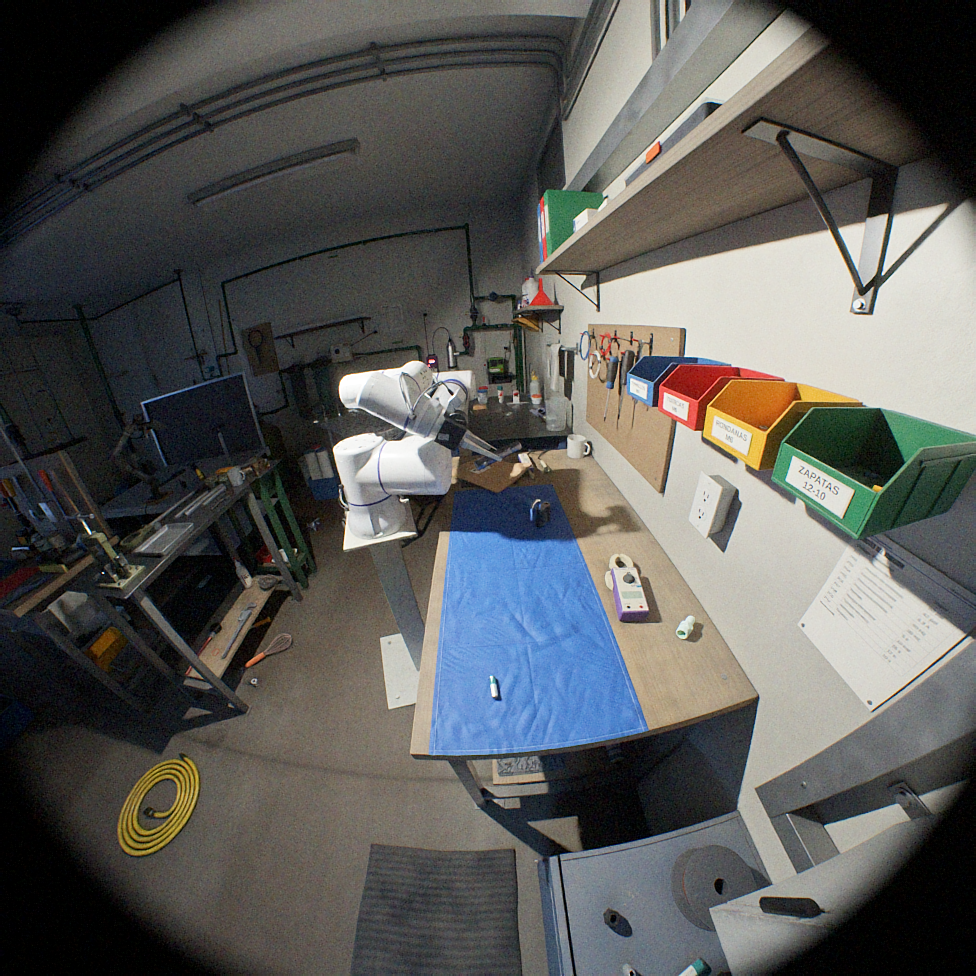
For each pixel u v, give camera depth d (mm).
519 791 757
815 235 245
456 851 699
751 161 198
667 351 655
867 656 227
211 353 2836
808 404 233
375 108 981
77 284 1558
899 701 163
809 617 321
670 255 571
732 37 205
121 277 1806
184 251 1872
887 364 204
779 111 128
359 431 1806
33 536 1679
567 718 441
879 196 160
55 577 730
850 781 187
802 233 261
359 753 1010
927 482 136
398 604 1151
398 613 1171
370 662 1427
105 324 2447
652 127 431
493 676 517
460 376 1318
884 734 169
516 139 1371
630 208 383
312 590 1889
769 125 142
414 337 2974
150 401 2070
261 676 1295
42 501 868
